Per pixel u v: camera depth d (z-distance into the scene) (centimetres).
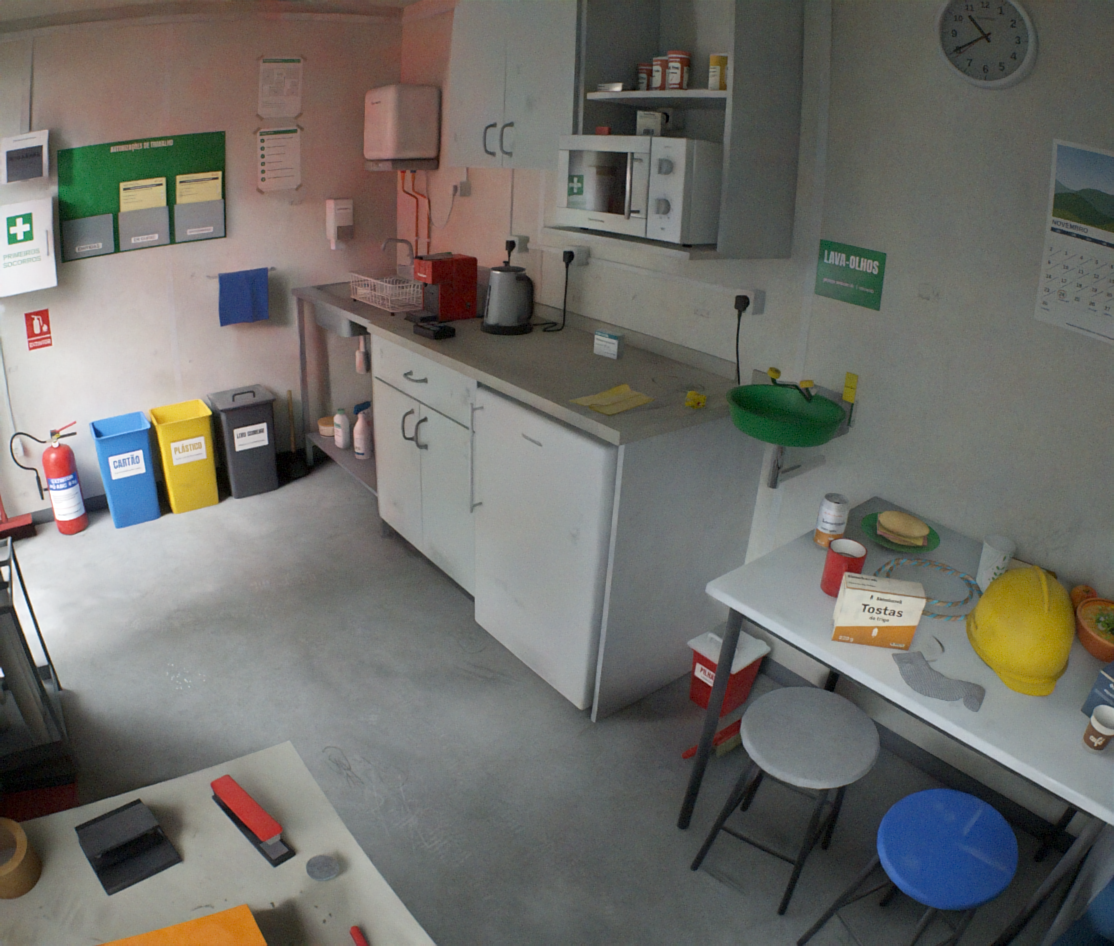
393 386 261.3
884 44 144.1
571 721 204.0
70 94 233.3
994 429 149.0
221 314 307.3
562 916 141.4
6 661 148.9
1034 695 99.0
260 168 300.7
